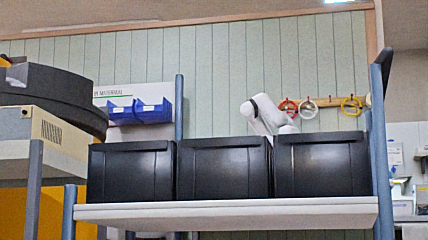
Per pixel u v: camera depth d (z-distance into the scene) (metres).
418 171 5.589
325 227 1.689
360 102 3.347
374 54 3.430
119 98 3.592
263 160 1.416
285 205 1.345
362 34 3.473
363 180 1.358
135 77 3.707
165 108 3.364
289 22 3.581
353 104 3.348
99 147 1.499
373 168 1.735
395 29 5.388
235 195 1.411
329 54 3.487
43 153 1.546
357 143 1.379
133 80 3.705
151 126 3.510
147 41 3.747
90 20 5.185
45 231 2.153
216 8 4.950
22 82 2.232
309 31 3.543
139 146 1.478
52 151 1.593
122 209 1.420
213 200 1.419
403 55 5.866
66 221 1.442
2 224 2.073
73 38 3.859
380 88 1.359
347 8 3.512
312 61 3.497
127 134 3.529
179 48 3.692
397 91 5.798
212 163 1.440
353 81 3.421
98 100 3.618
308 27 3.550
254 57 3.578
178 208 1.393
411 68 5.821
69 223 1.439
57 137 1.664
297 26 3.567
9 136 1.546
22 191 2.128
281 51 3.550
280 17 3.602
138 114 3.341
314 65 3.489
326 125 3.396
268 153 1.470
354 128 3.359
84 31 3.837
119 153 1.495
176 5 4.895
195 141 1.451
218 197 1.418
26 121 1.546
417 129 5.677
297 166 1.394
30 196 1.451
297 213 1.333
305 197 1.375
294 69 3.508
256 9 4.970
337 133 1.384
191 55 3.664
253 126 3.326
